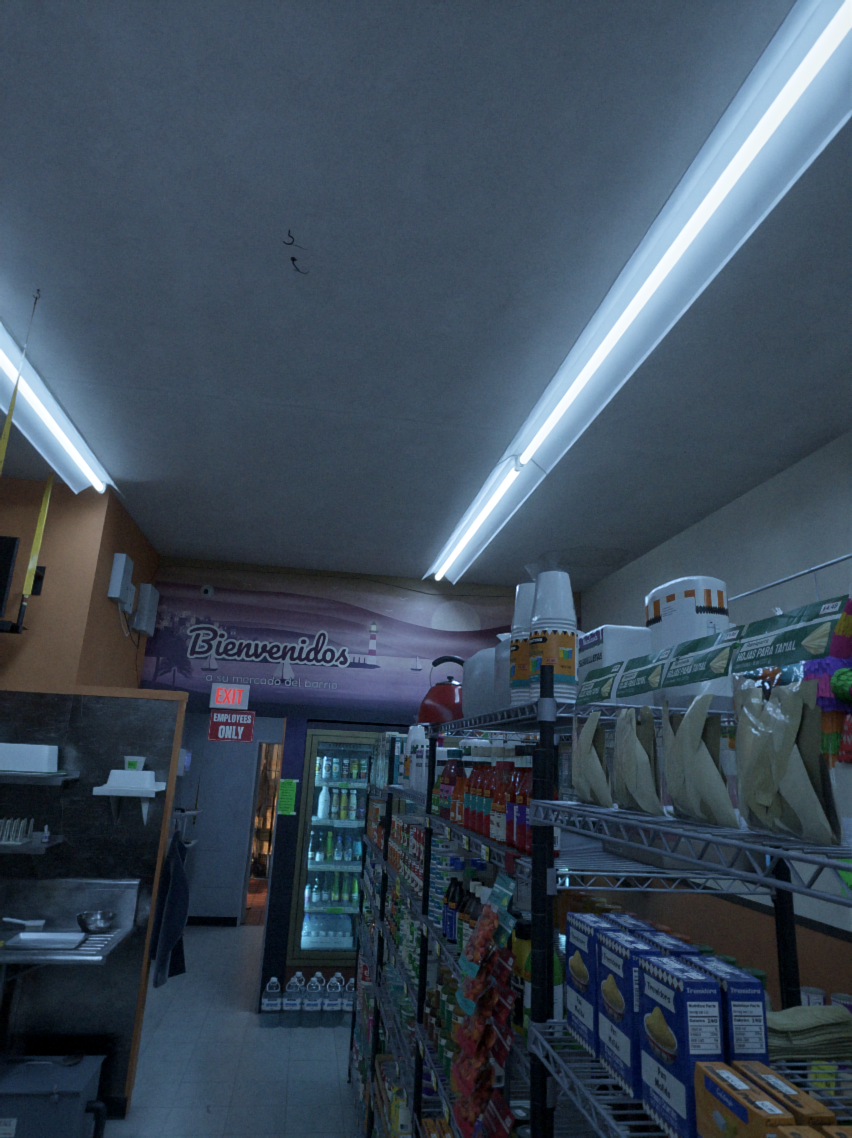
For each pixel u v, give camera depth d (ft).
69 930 12.326
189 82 5.772
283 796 18.740
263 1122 12.224
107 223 7.370
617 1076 2.878
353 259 7.717
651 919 15.582
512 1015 4.258
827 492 11.265
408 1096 7.294
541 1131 3.395
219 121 6.114
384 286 8.130
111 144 6.403
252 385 10.453
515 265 7.683
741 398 10.132
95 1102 11.109
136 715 13.792
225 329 9.107
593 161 6.326
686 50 5.318
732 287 7.855
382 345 9.284
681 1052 2.437
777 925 4.031
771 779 2.038
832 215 6.792
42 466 13.898
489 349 9.253
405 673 20.089
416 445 12.154
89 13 5.269
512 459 12.121
